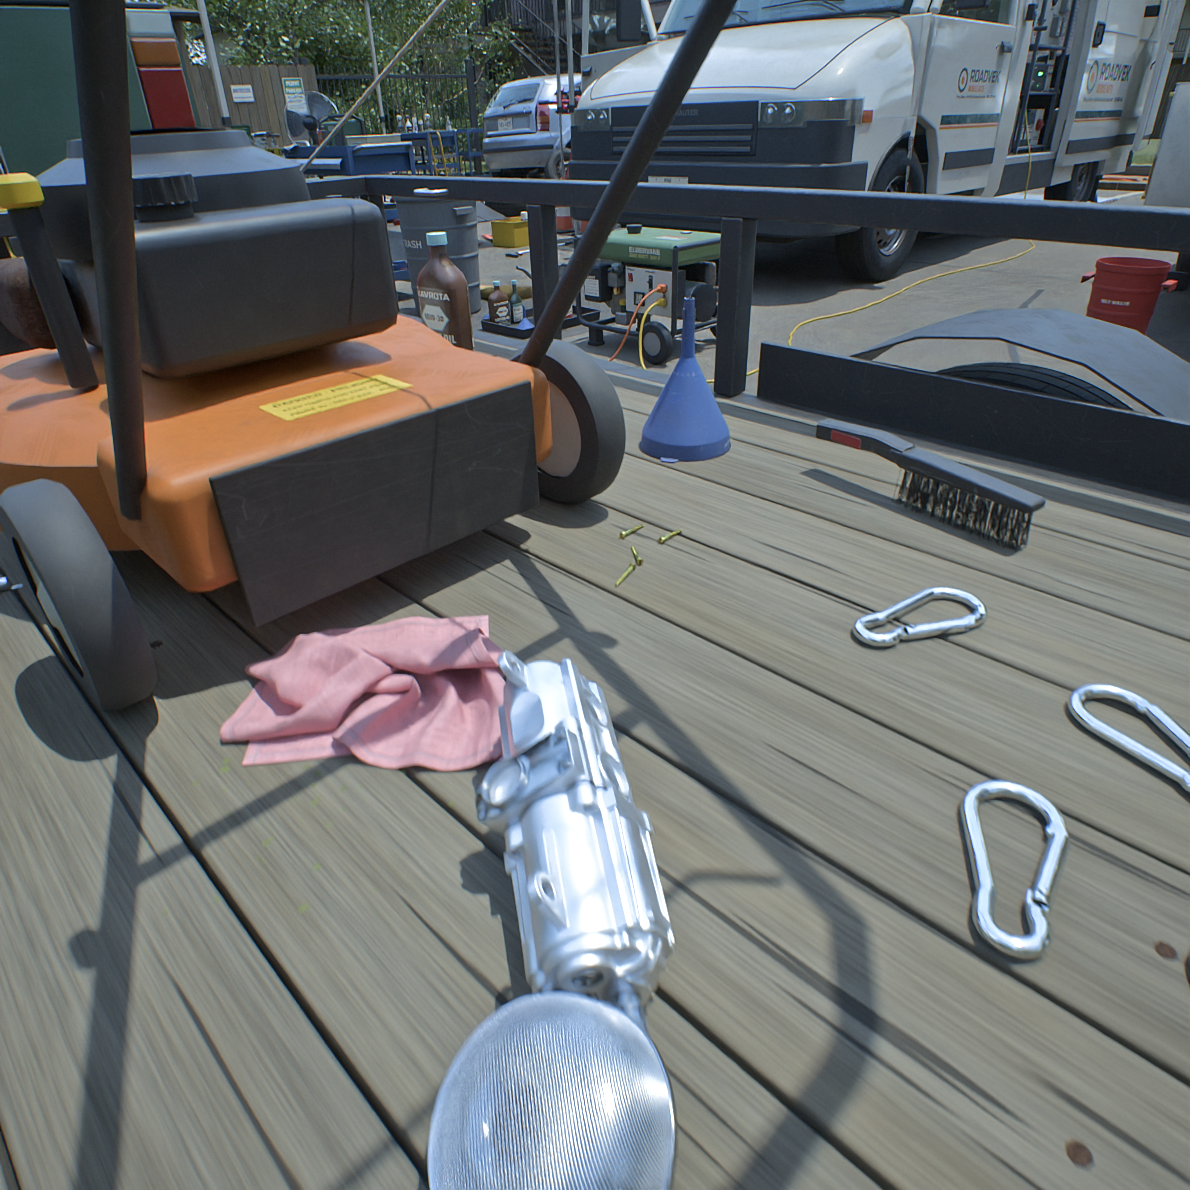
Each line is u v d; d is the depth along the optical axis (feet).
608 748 1.661
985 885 1.510
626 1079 1.005
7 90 7.398
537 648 2.307
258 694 2.147
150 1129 1.217
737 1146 1.175
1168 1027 1.296
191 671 2.266
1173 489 3.051
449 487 2.451
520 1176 0.968
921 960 1.423
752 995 1.380
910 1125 1.189
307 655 2.080
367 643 2.346
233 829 1.748
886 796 1.768
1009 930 1.467
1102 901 1.511
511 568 2.719
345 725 1.957
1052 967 1.400
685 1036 1.322
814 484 3.235
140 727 2.058
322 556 2.217
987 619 2.355
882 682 2.117
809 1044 1.302
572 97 21.219
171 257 2.151
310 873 1.639
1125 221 2.724
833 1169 1.143
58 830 1.758
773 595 2.512
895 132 14.287
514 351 5.227
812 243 20.847
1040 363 10.727
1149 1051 1.268
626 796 1.537
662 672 2.189
